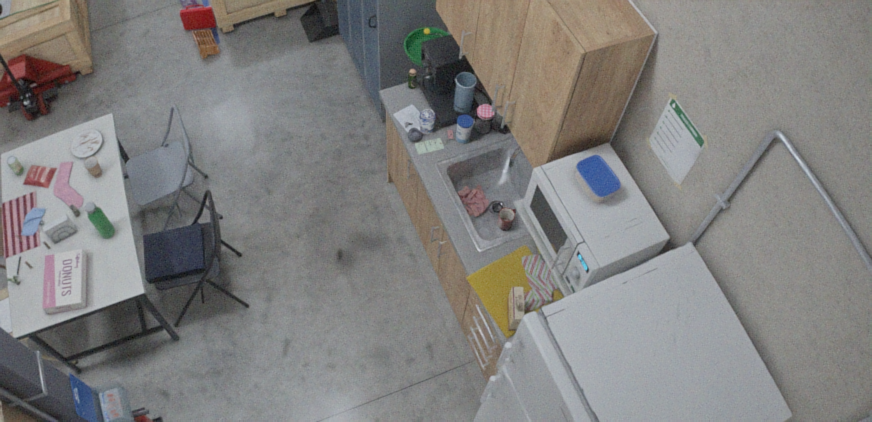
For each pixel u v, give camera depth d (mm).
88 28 4832
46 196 3296
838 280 1625
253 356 3658
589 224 2314
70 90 4639
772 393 1926
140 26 4999
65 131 3526
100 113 4527
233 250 3894
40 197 3291
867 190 1441
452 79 3297
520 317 2720
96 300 3005
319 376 3616
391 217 4160
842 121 1461
